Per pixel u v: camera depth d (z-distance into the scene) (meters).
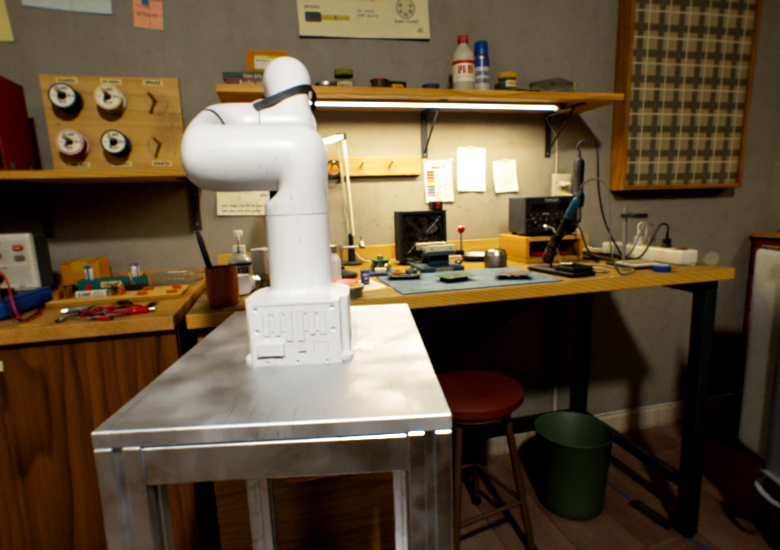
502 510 1.268
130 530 0.421
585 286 1.104
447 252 1.316
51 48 1.287
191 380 0.511
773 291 1.216
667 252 1.310
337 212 1.550
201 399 0.459
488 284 1.081
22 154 1.154
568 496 1.439
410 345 0.609
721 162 1.826
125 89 1.218
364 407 0.430
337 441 0.412
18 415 0.865
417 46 1.528
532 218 1.414
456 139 1.610
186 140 0.538
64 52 1.296
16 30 1.263
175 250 1.445
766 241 1.920
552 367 1.852
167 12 1.340
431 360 1.718
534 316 1.795
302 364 0.551
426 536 0.430
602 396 1.936
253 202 1.477
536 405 1.862
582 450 1.390
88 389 0.887
